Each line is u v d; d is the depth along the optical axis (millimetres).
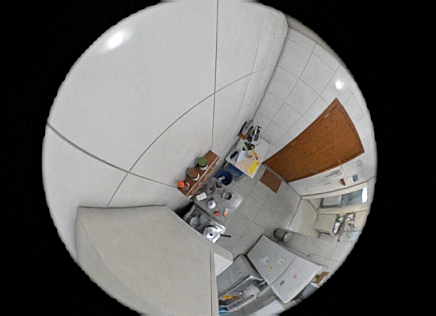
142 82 85
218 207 1166
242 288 613
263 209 1911
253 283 642
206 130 366
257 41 144
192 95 185
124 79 60
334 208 1010
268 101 1039
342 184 604
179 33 51
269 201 1968
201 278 124
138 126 129
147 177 230
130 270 52
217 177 2092
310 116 713
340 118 330
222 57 147
